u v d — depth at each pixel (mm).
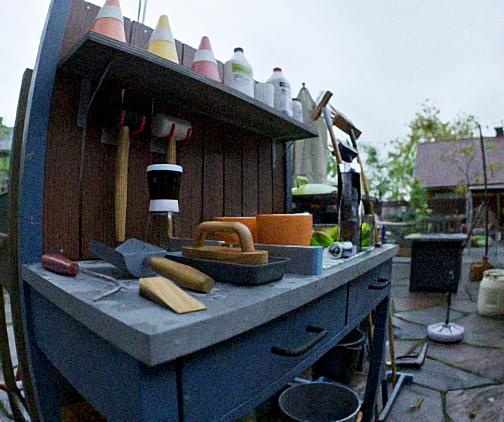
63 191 634
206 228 546
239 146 1095
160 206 638
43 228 596
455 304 2520
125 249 577
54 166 619
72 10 633
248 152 1132
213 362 327
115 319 278
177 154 883
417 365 1454
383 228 4571
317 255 513
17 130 692
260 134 1195
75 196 655
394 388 1187
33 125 572
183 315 299
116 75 669
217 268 475
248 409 373
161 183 637
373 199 1398
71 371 400
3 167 7229
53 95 614
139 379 256
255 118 1003
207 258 512
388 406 1047
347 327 656
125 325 266
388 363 1555
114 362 308
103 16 582
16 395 915
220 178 1014
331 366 1397
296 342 469
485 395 974
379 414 1092
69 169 646
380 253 796
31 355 534
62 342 419
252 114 964
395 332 2072
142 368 259
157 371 271
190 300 334
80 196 673
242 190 1099
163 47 693
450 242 3025
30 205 566
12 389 937
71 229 644
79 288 388
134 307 319
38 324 510
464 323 1983
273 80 1112
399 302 2895
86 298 341
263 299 364
